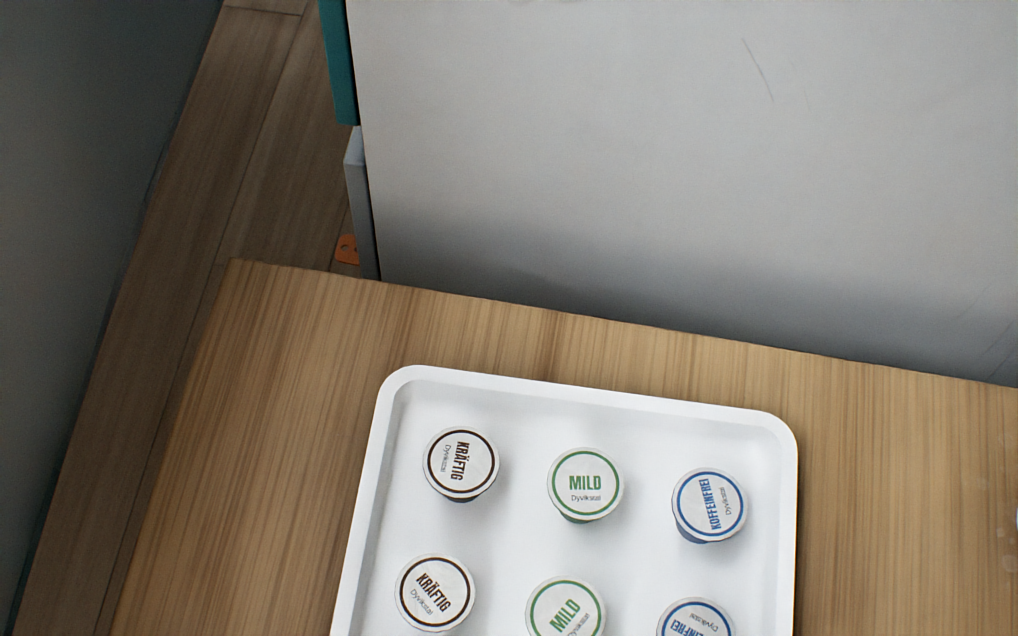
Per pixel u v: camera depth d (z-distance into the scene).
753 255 0.576
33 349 0.560
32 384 0.564
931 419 0.558
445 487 0.500
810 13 0.416
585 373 0.566
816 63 0.440
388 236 0.625
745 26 0.430
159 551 0.514
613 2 0.432
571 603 0.476
